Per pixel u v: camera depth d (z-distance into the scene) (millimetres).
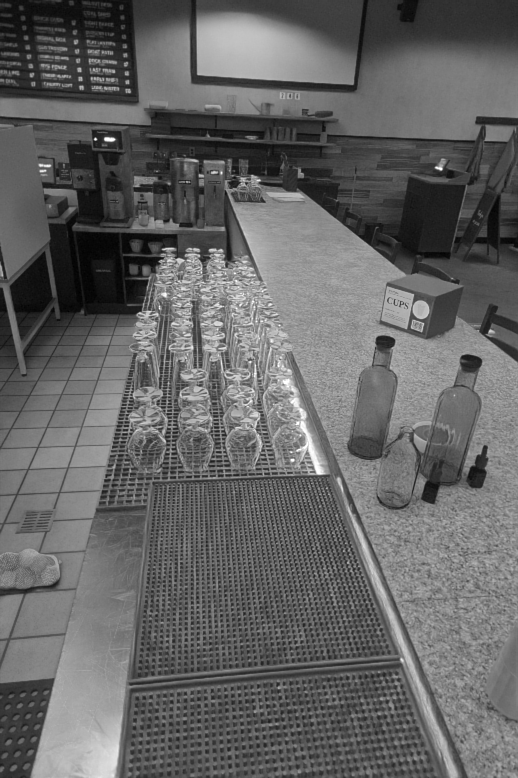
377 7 6580
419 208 7075
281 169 7227
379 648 808
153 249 4579
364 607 861
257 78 6748
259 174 7325
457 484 1111
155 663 769
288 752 672
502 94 7253
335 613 855
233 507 1057
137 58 6523
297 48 6645
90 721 773
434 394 1466
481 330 2261
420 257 2909
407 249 7677
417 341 1804
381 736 697
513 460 1200
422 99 7152
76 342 4201
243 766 658
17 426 3102
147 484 1238
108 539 1087
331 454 1211
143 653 782
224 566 922
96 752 738
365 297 2207
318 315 1986
